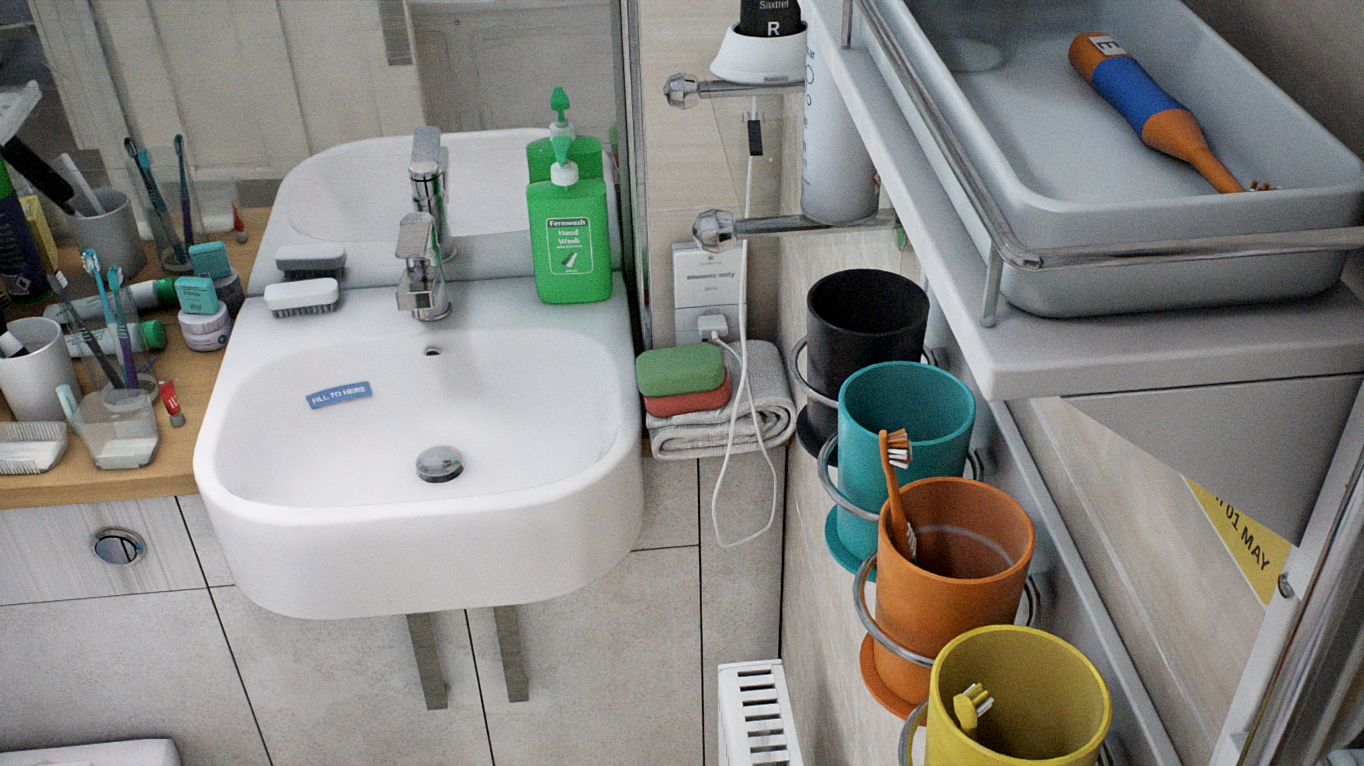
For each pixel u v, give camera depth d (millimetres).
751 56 1016
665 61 1339
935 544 638
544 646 1706
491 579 1402
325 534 1337
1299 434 349
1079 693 531
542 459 1582
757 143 931
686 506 1577
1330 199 321
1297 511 367
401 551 1363
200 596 1587
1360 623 229
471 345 1607
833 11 520
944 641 586
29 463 1439
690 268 1470
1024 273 332
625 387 1498
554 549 1393
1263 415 343
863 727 1191
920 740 962
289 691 1710
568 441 1583
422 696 1743
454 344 1605
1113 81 427
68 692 1668
